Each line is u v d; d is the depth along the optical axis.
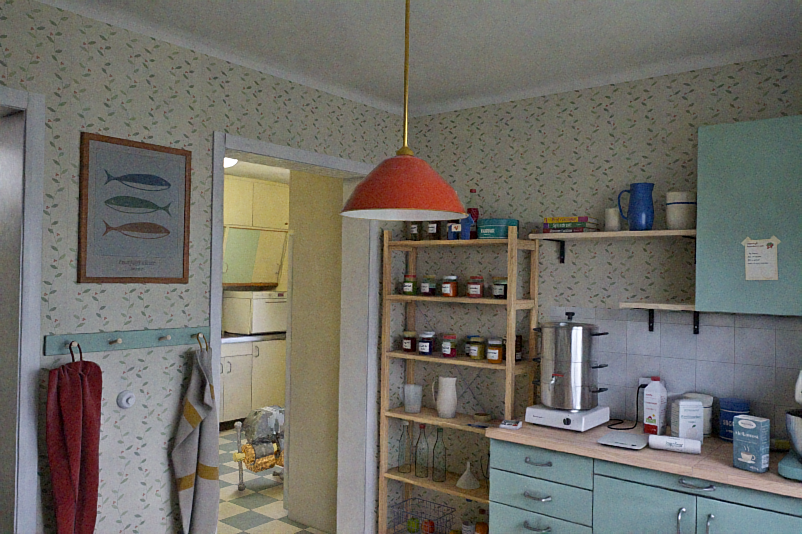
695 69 2.872
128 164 2.504
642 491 2.426
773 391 2.654
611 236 2.844
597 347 2.856
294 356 4.146
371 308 3.601
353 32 2.639
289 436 4.195
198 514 2.645
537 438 2.649
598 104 3.142
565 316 3.216
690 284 2.869
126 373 2.524
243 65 2.935
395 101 3.681
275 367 6.839
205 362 2.673
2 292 2.316
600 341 3.104
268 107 3.048
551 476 2.651
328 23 2.549
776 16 2.402
